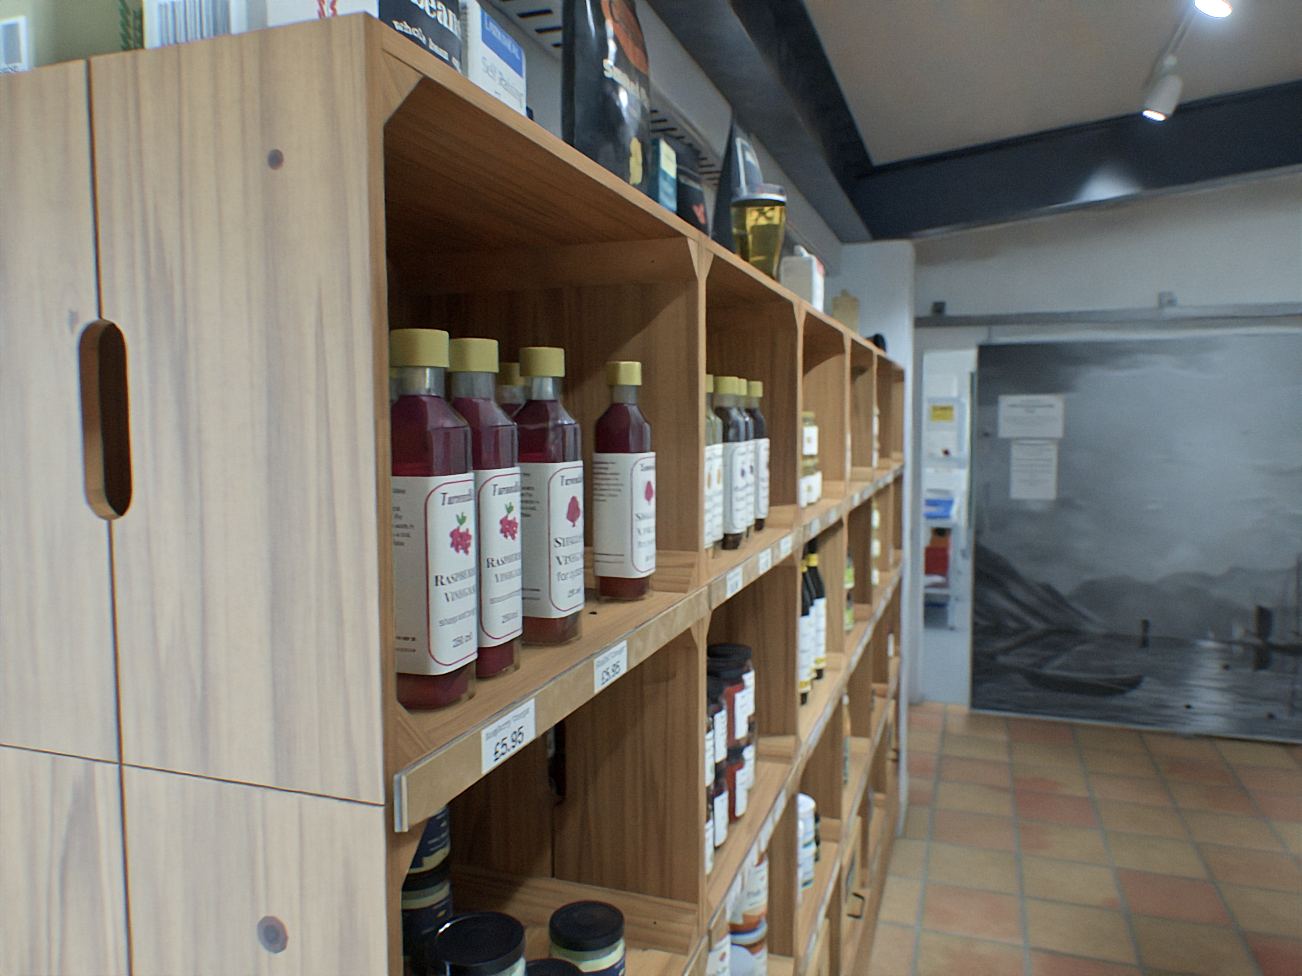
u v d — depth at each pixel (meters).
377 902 0.422
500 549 0.567
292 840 0.436
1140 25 2.327
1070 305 4.586
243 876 0.447
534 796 0.960
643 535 0.807
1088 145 3.140
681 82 1.548
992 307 4.705
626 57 0.937
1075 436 4.547
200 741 0.451
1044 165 3.189
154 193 0.437
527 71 1.251
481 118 0.499
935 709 4.894
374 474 0.407
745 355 1.373
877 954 2.668
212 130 0.423
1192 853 3.276
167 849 0.463
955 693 5.173
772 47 1.994
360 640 0.415
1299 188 4.239
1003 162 3.231
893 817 3.108
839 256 3.291
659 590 0.863
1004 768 4.071
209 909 0.456
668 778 0.909
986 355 4.656
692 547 0.884
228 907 0.452
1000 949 2.690
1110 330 4.535
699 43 1.535
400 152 0.563
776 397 1.362
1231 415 4.321
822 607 1.784
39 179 0.460
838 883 1.905
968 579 8.780
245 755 0.442
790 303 1.313
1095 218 4.522
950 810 3.644
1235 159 3.003
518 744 0.524
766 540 1.217
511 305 0.929
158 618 0.454
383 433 0.411
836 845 1.856
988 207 3.257
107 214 0.447
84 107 0.447
